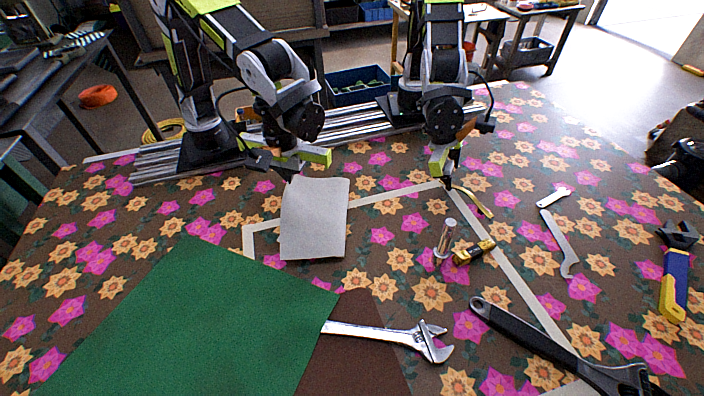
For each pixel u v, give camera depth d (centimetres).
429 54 52.5
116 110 261.8
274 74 44.7
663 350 47.6
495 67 288.7
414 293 56.2
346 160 83.6
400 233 65.8
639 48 308.5
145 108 168.3
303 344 50.1
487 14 227.3
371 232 66.3
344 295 56.1
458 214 68.8
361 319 52.9
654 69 275.1
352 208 71.4
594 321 51.2
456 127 52.7
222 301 56.5
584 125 90.6
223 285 58.8
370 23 326.1
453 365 47.6
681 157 112.2
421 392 45.3
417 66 81.2
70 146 226.8
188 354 49.8
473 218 67.8
